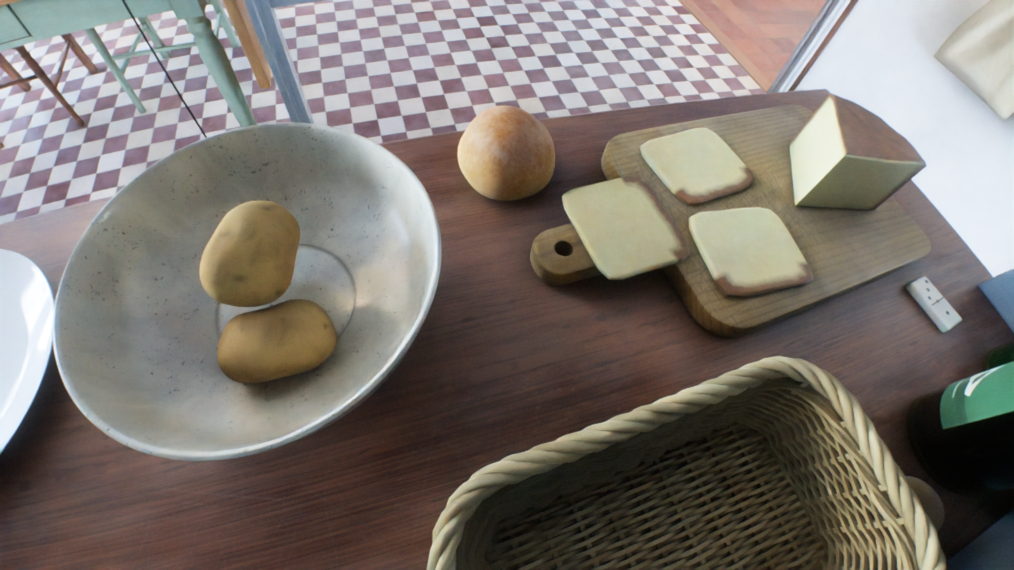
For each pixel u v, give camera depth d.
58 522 0.199
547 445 0.188
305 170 0.281
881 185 0.316
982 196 1.239
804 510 0.233
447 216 0.323
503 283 0.299
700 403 0.203
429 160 0.349
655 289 0.308
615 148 0.351
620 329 0.289
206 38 0.972
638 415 0.196
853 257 0.319
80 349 0.189
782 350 0.293
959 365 0.301
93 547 0.196
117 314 0.219
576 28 2.086
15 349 0.235
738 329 0.280
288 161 0.276
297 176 0.282
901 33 1.346
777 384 0.225
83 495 0.207
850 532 0.211
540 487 0.202
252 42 0.980
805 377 0.216
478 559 0.201
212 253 0.203
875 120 0.313
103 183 1.373
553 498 0.225
